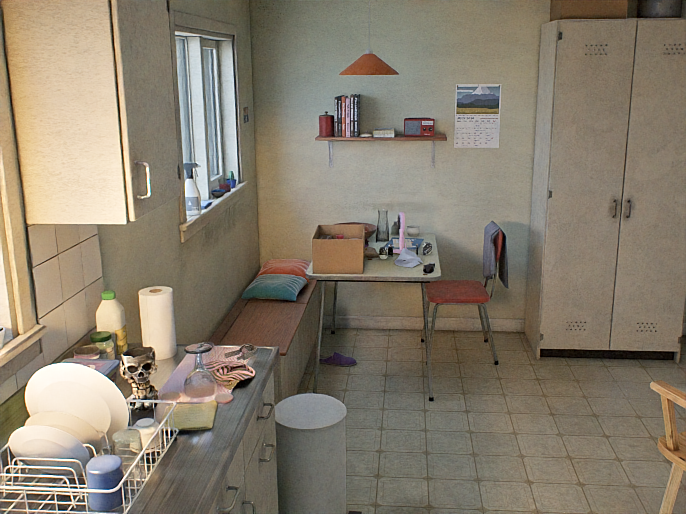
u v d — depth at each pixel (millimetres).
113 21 1886
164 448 1878
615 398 4158
